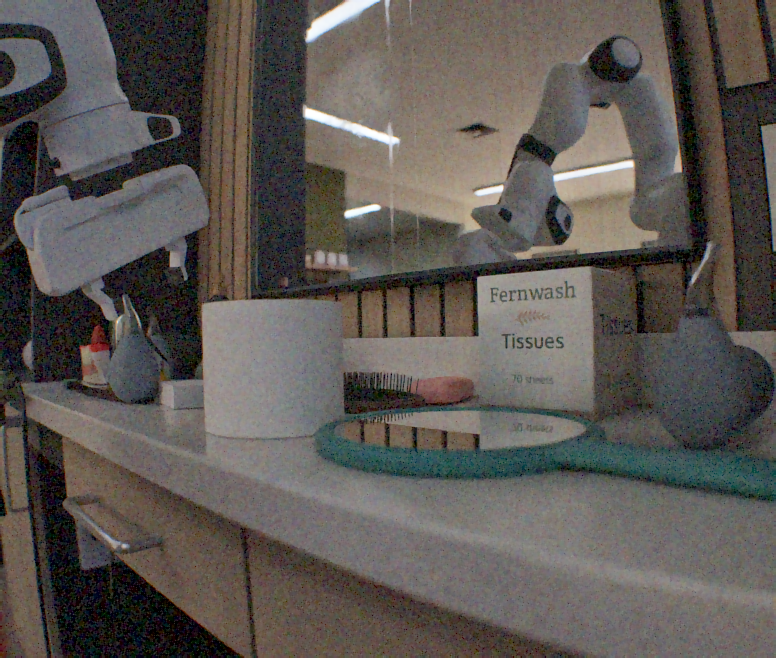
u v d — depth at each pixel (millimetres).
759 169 444
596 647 159
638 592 150
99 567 971
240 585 336
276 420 395
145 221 526
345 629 266
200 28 1144
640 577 151
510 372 483
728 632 131
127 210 510
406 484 268
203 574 372
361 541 233
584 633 162
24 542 982
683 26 477
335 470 299
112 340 667
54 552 911
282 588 303
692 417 294
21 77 379
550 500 231
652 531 184
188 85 1129
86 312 978
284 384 397
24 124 1168
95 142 451
